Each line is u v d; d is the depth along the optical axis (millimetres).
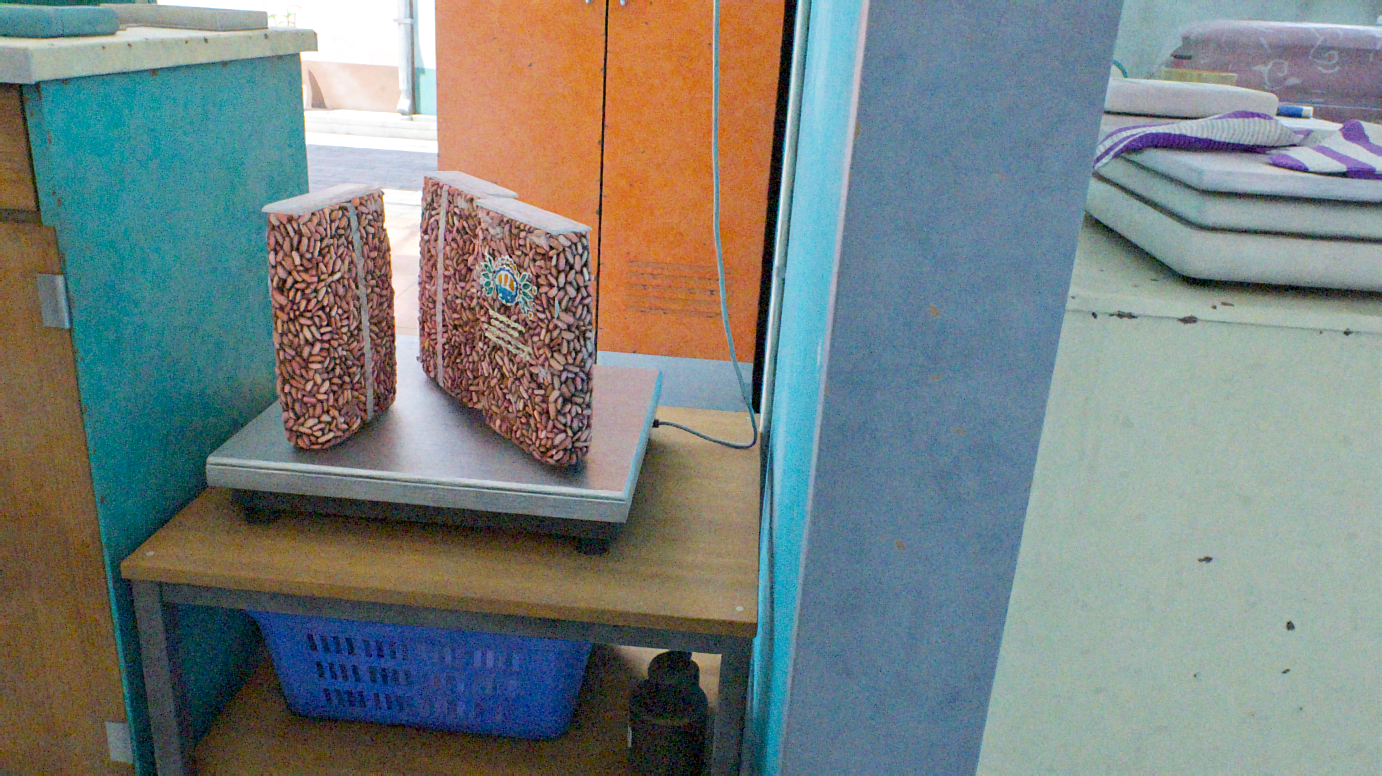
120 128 1042
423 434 1209
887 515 648
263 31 1313
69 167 969
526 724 1276
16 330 1000
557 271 1066
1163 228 776
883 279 598
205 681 1310
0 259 977
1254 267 733
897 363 614
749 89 2207
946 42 553
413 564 1106
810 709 700
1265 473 752
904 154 574
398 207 4799
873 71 561
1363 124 859
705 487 1322
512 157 2293
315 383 1119
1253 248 729
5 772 1187
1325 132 1249
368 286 1182
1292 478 751
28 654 1129
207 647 1308
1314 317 707
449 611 1075
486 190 1232
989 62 555
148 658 1121
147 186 1096
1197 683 813
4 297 990
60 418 1029
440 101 2264
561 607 1052
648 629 1064
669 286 2364
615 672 1434
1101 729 834
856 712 698
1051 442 756
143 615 1103
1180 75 1424
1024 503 638
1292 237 738
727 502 1286
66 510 1064
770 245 2752
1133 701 823
